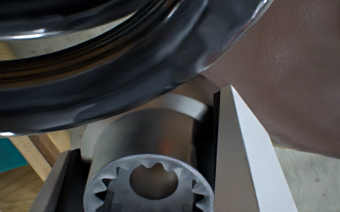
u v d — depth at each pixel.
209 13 0.105
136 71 0.112
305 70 0.588
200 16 0.106
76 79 0.115
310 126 0.625
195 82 0.159
